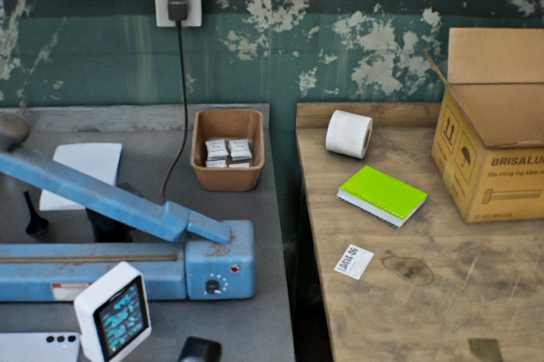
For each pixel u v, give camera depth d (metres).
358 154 1.261
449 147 1.204
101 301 0.801
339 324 0.957
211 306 0.980
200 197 1.188
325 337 1.690
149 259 0.966
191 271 0.931
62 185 0.847
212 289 0.938
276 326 0.952
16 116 0.813
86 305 0.797
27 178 0.835
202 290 0.959
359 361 0.903
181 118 1.344
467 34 1.181
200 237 0.952
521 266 1.061
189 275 0.938
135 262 0.965
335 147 1.271
